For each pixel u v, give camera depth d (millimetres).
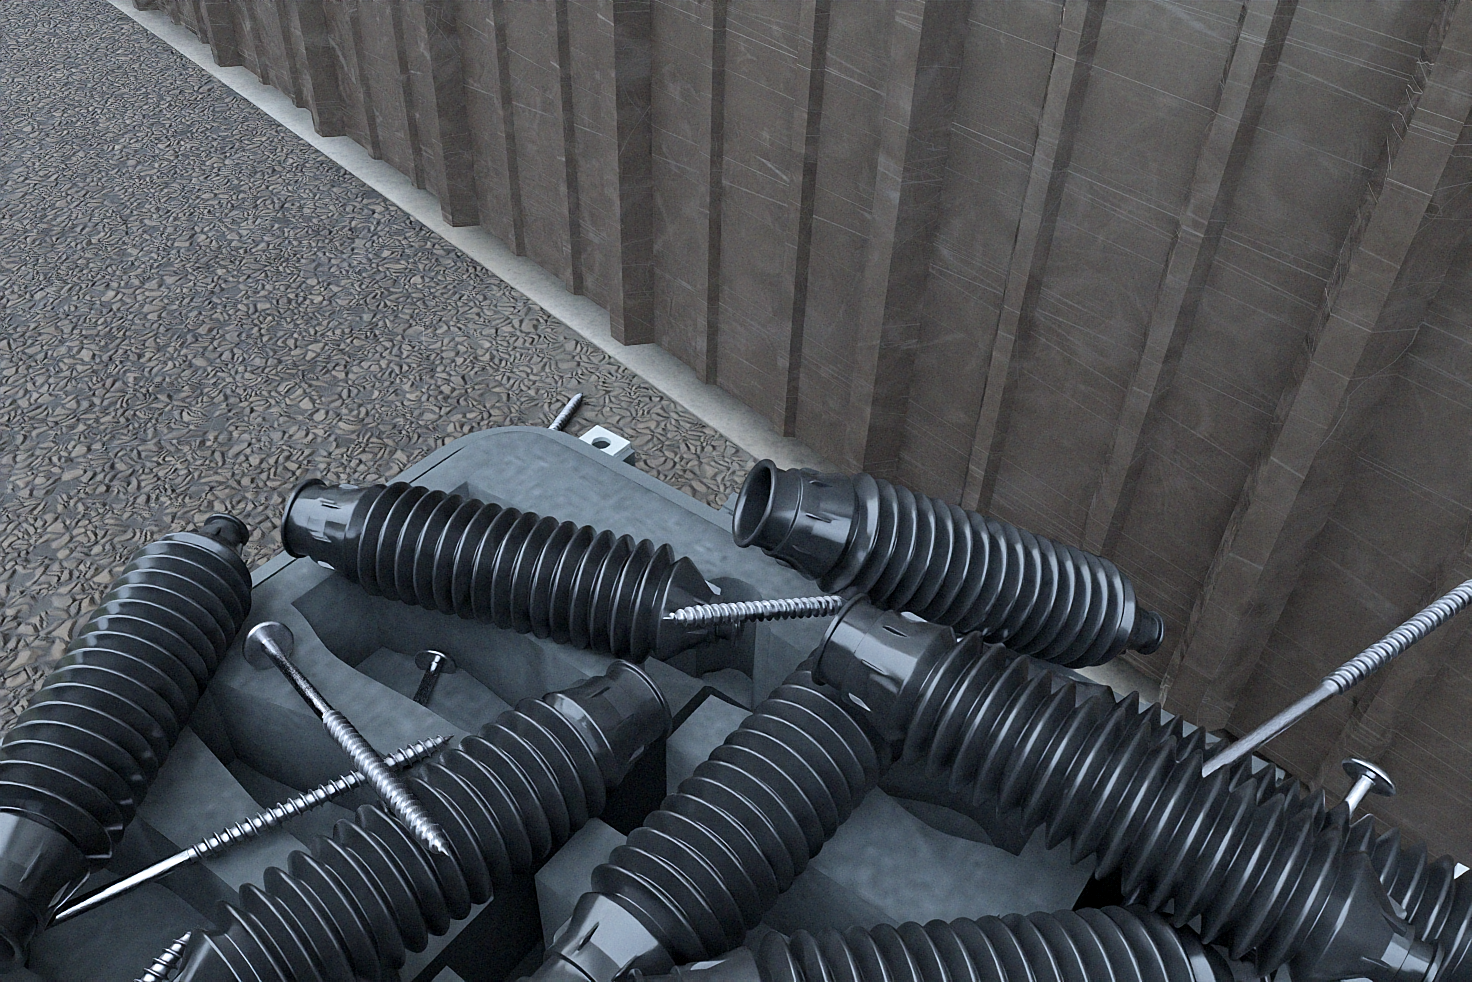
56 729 358
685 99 695
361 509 451
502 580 434
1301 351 468
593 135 783
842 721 379
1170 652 595
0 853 328
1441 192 390
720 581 490
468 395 853
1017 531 443
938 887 382
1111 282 526
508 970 473
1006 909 377
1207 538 547
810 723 376
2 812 334
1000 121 533
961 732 340
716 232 725
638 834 350
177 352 884
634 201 762
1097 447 574
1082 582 446
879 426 671
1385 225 406
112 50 1348
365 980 337
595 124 776
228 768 476
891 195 578
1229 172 458
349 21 970
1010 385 595
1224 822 309
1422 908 335
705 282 751
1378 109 409
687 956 328
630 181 753
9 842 330
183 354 882
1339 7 404
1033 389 589
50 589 692
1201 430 524
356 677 441
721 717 432
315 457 794
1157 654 603
